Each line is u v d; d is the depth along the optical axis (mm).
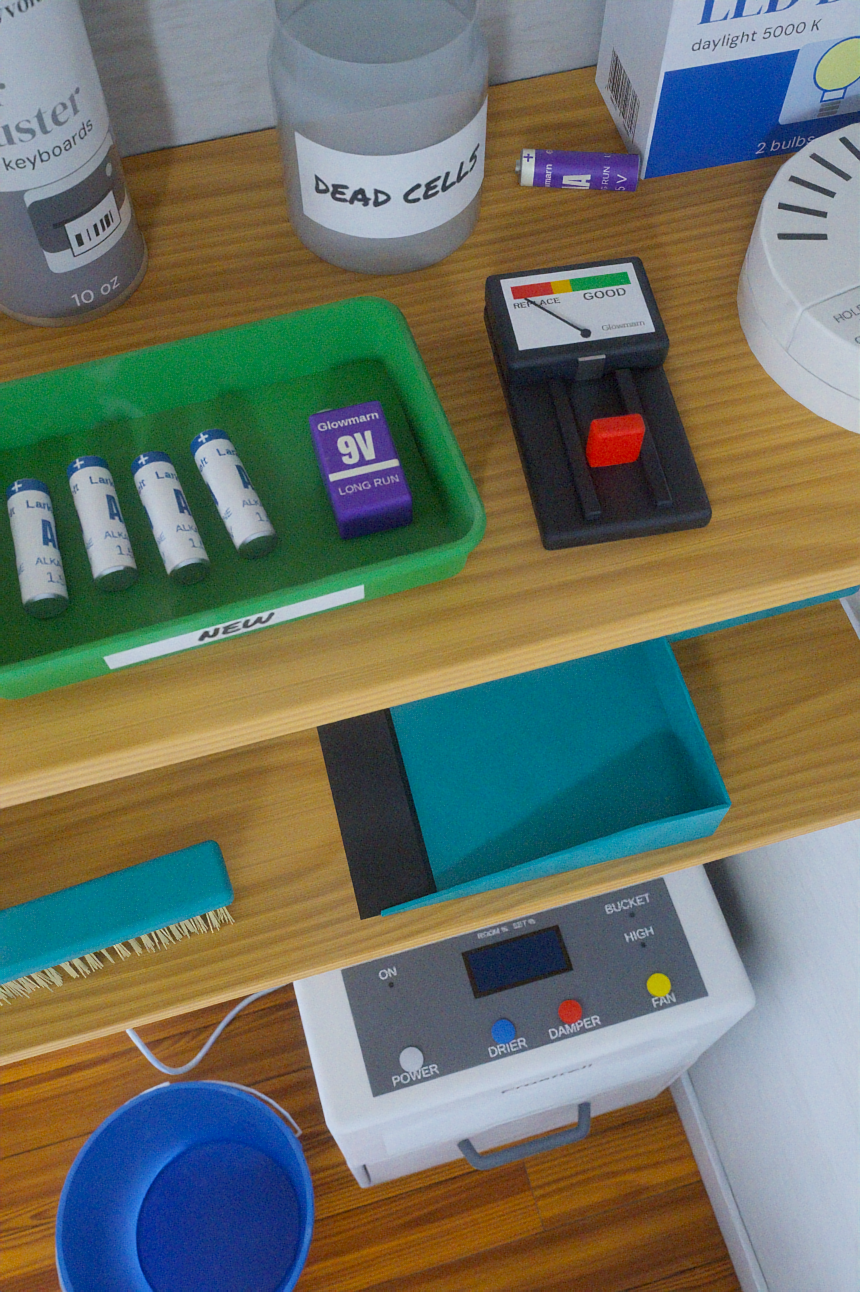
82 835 727
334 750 751
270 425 452
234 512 417
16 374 466
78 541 428
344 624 417
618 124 525
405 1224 1520
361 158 436
